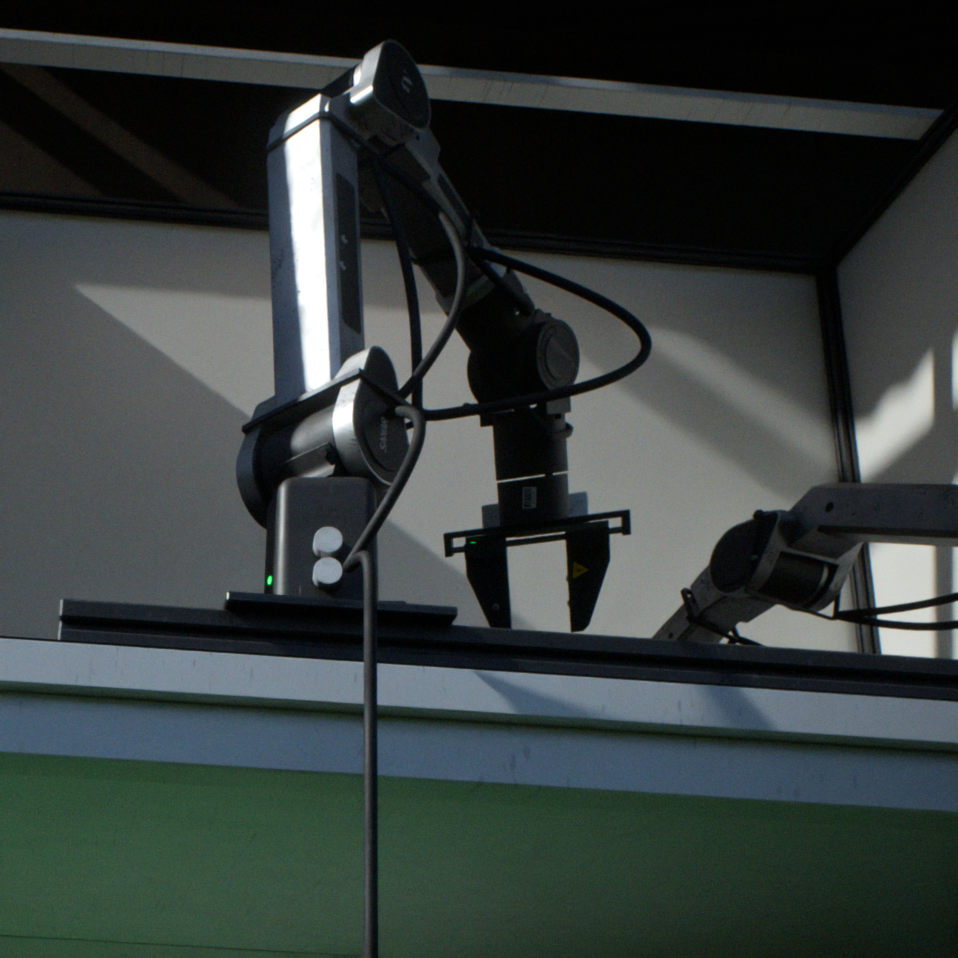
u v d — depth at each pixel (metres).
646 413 1.729
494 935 1.288
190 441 1.678
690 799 0.664
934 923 1.121
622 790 0.659
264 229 1.770
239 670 0.654
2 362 1.694
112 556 1.627
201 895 1.160
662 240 2.226
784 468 1.718
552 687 0.661
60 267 1.739
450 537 1.044
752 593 1.026
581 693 0.661
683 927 1.197
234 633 0.678
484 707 0.656
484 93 1.551
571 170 2.256
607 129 2.285
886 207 1.674
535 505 1.002
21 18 2.276
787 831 0.847
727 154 2.285
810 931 1.185
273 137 0.814
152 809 0.873
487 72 1.534
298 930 1.317
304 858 0.995
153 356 1.710
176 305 1.733
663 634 1.153
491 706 0.657
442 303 0.956
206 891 1.141
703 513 1.693
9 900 1.231
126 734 0.652
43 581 1.612
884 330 1.665
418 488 1.678
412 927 1.267
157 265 1.749
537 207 2.230
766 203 2.261
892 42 3.319
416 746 0.659
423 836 0.909
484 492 1.682
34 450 1.662
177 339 1.719
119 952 1.445
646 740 0.667
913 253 1.614
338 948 1.418
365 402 0.725
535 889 1.064
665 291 1.784
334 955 1.458
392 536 1.657
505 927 1.242
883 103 2.337
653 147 2.280
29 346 1.703
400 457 0.742
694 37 3.182
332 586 0.681
